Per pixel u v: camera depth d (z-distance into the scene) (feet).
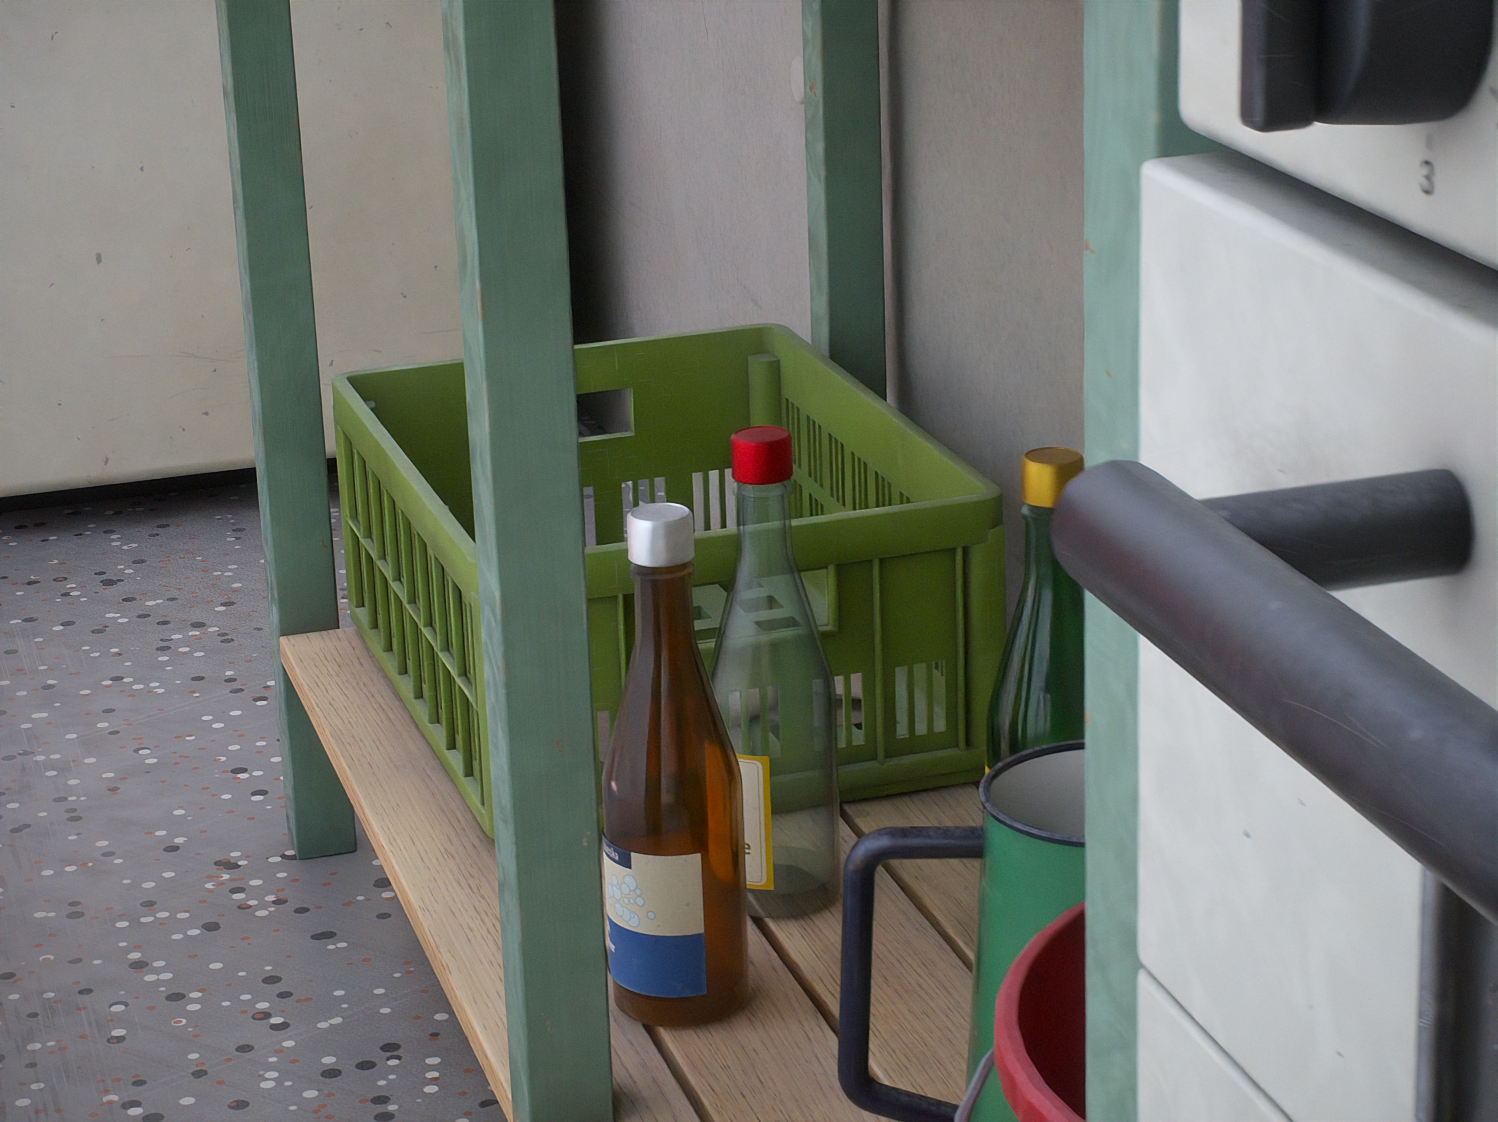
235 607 8.803
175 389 9.354
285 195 6.800
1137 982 2.507
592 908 4.912
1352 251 1.878
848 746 6.098
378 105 9.276
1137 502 1.721
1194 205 2.046
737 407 7.199
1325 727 1.489
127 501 9.691
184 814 7.517
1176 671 2.167
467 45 4.467
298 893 7.097
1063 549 1.771
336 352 9.456
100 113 9.063
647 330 9.536
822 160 7.120
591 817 4.866
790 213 8.045
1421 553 1.749
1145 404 2.160
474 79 4.484
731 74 8.381
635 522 5.115
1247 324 1.994
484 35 4.470
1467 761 1.396
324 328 9.425
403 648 6.603
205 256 9.264
